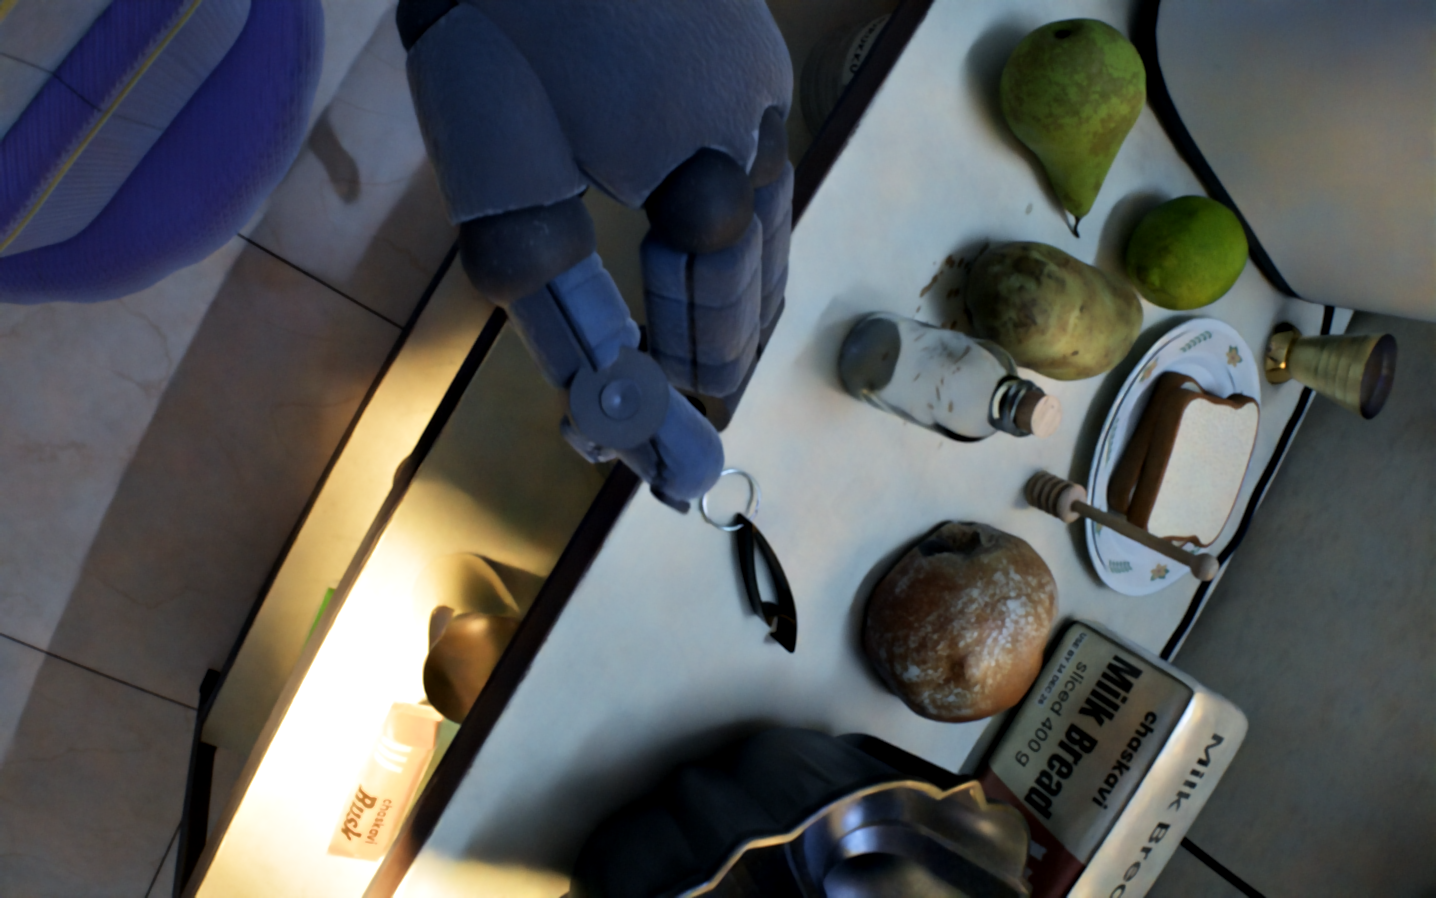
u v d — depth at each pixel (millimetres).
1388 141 304
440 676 609
